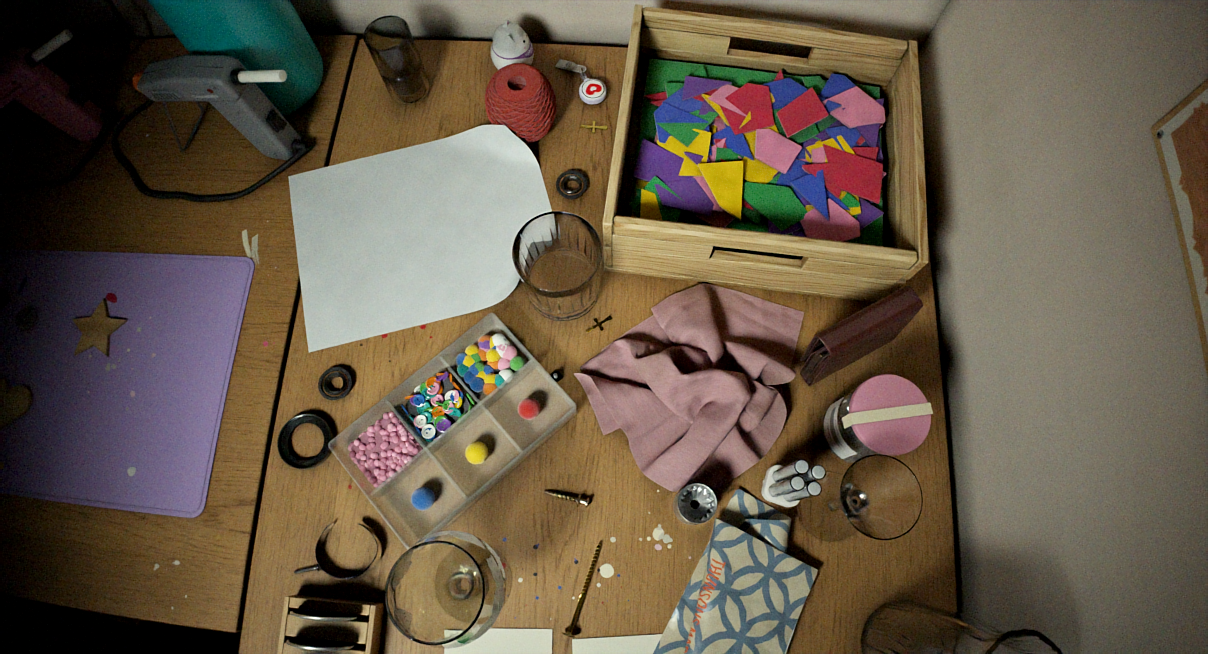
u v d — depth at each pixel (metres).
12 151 0.745
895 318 0.605
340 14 0.787
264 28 0.645
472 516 0.631
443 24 0.802
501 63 0.750
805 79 0.722
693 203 0.661
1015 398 0.571
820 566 0.623
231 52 0.642
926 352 0.689
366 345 0.680
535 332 0.687
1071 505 0.483
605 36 0.813
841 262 0.622
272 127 0.688
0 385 0.651
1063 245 0.511
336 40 0.797
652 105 0.711
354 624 0.575
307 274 0.701
